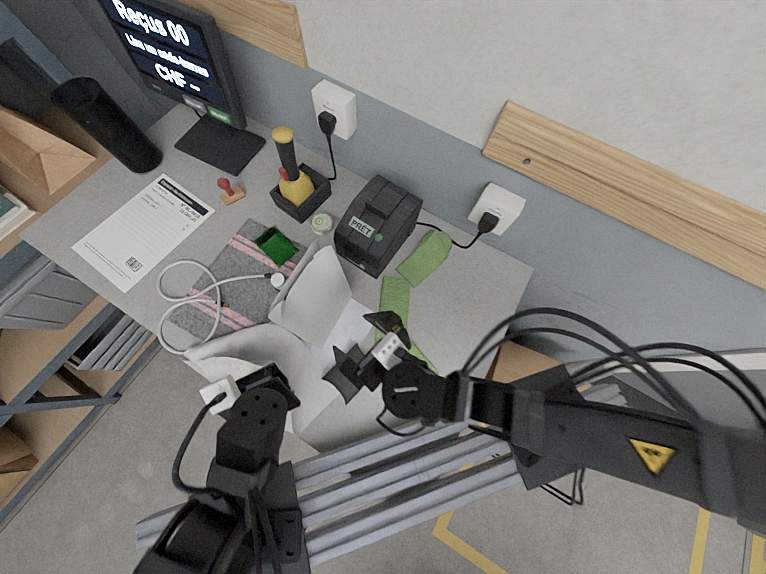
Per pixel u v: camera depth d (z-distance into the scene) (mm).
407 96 512
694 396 1253
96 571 1170
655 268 530
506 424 312
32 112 909
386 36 445
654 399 1481
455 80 444
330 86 573
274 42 557
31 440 1225
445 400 292
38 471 1194
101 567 1175
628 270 567
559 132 413
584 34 325
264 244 690
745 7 255
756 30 262
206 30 500
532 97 406
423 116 529
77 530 1213
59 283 933
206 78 585
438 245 690
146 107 1173
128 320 1228
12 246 761
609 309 696
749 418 1169
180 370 1445
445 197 681
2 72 820
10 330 1032
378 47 467
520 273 711
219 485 274
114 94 1063
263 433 279
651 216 442
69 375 1418
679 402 207
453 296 684
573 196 485
